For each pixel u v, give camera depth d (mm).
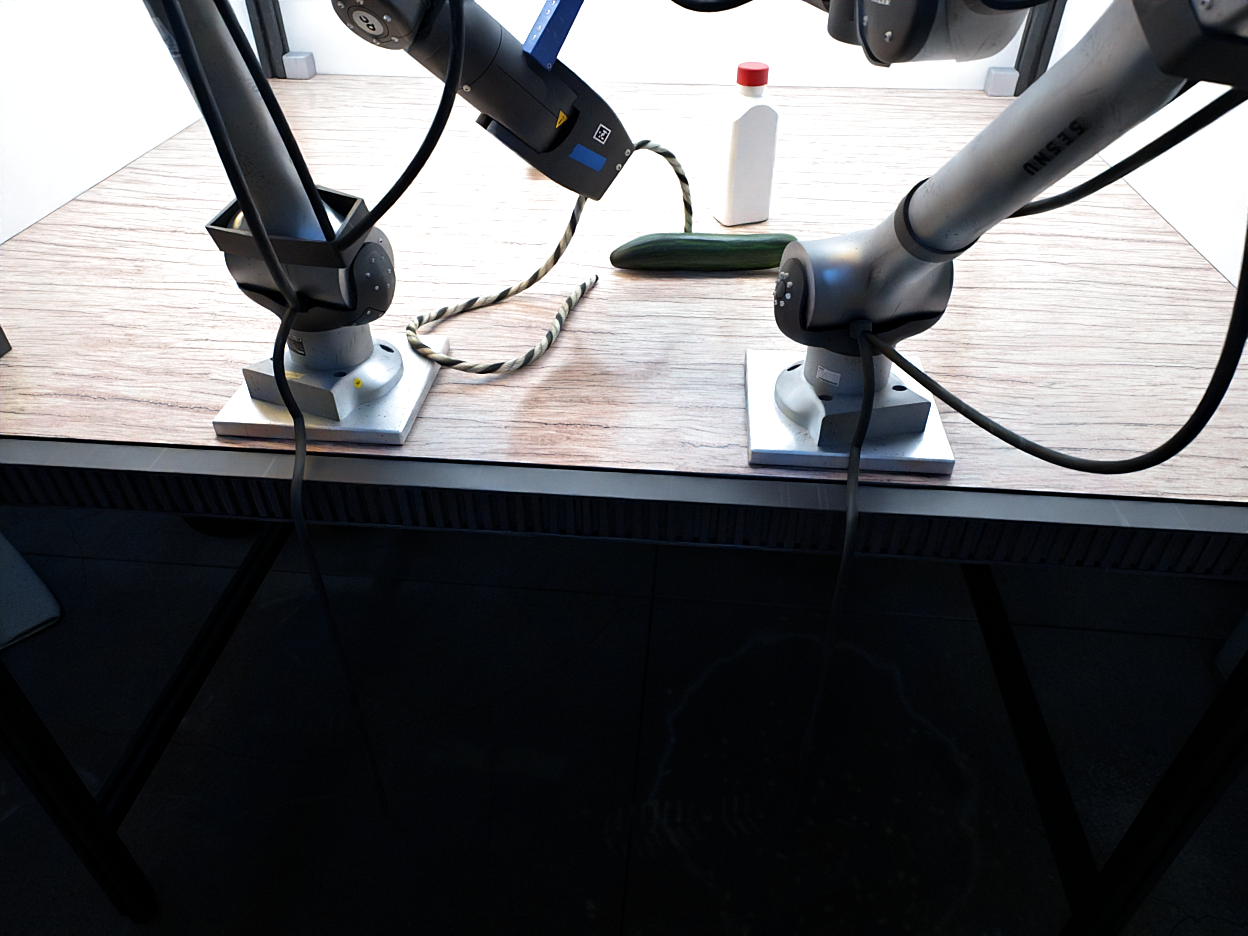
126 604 1712
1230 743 795
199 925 1233
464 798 1383
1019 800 1384
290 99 1409
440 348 761
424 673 1578
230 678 1570
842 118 1335
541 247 962
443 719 1500
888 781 1408
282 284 548
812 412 654
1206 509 618
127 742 1466
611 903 1254
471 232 994
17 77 973
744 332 812
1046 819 1149
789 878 1284
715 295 871
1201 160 954
